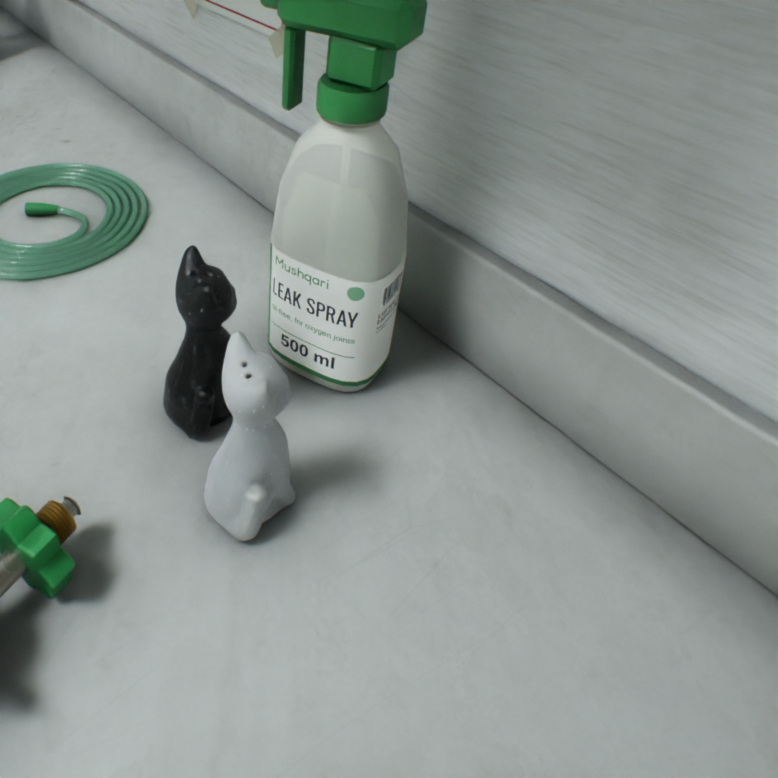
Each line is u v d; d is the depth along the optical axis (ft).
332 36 1.097
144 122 2.487
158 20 2.291
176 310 1.655
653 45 1.012
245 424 1.062
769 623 1.058
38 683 0.996
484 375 1.479
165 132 2.421
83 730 0.948
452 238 1.430
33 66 2.931
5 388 1.455
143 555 1.153
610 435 1.252
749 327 1.034
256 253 1.839
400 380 1.468
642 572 1.125
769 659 1.017
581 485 1.258
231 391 1.018
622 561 1.140
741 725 0.949
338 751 0.926
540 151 1.233
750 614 1.070
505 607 1.080
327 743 0.934
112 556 1.151
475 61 1.285
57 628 1.058
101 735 0.943
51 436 1.353
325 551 1.157
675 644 1.034
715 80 0.959
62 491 1.253
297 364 1.453
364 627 1.057
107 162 2.248
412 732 0.944
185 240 1.890
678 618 1.065
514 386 1.413
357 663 1.015
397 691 0.985
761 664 1.011
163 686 0.992
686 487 1.157
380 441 1.339
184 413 1.318
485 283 1.383
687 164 1.029
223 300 1.182
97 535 1.182
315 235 1.246
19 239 1.897
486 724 0.951
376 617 1.069
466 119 1.349
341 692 0.984
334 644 1.037
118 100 2.644
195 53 2.158
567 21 1.109
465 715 0.960
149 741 0.937
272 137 1.856
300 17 1.102
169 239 1.894
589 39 1.089
